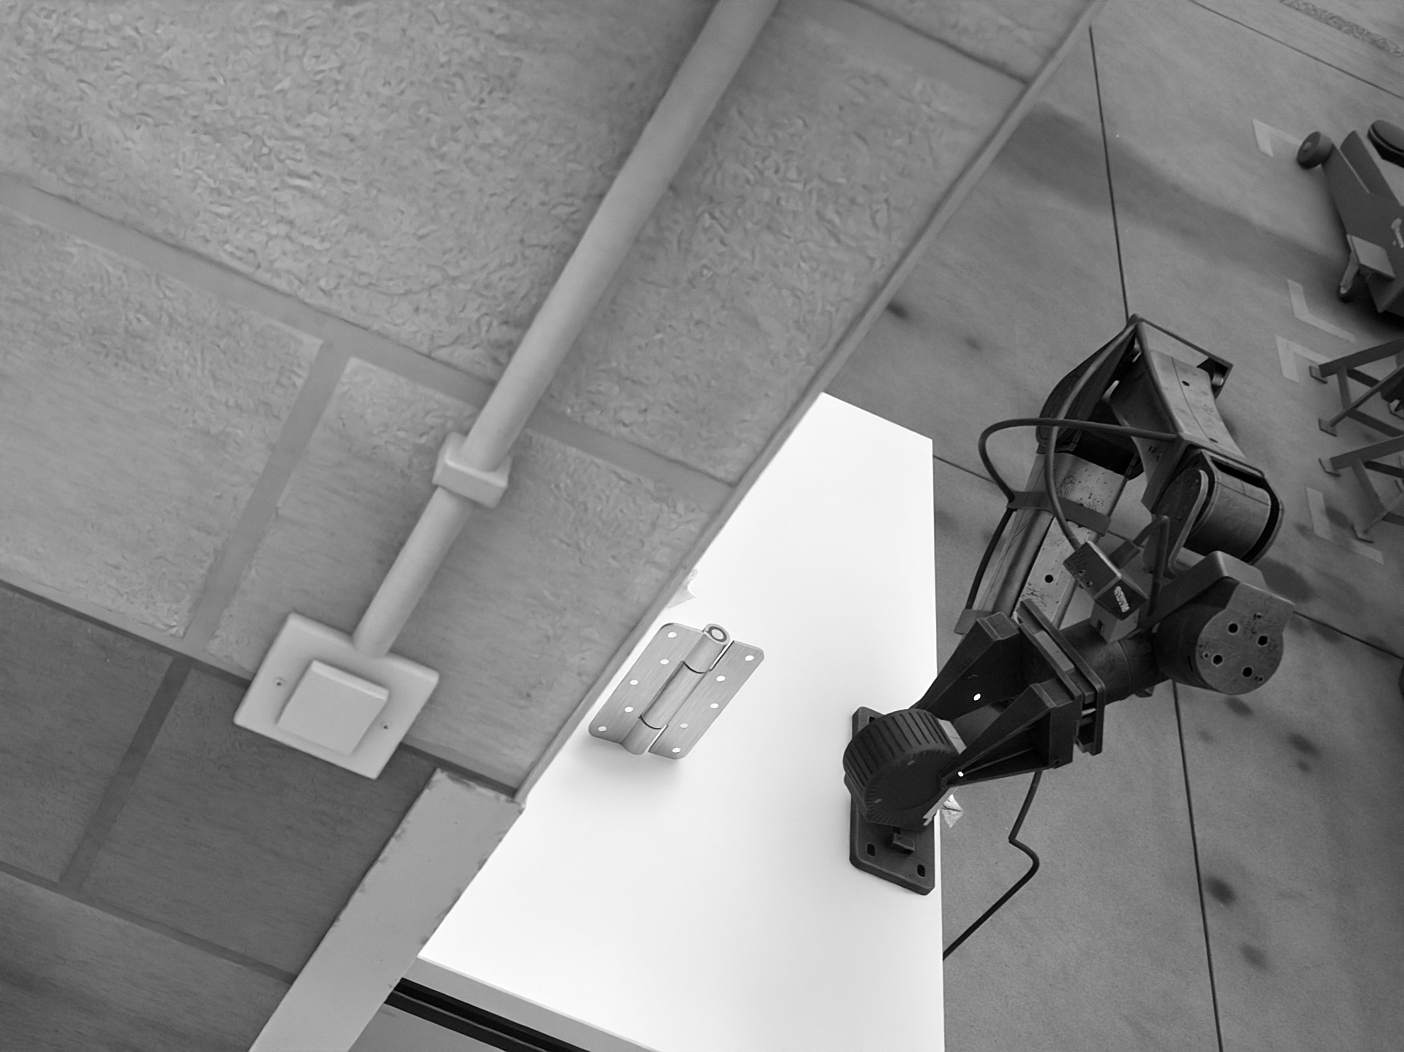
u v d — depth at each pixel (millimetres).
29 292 1026
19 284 1024
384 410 1031
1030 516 1751
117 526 1120
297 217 966
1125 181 4464
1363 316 4446
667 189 918
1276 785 3389
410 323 993
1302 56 5153
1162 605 1504
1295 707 3533
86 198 982
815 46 860
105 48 926
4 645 1199
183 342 1028
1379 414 4218
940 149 880
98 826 1295
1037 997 2929
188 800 1259
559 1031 1641
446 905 1270
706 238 931
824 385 966
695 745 1851
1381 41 5368
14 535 1140
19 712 1236
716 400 988
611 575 1074
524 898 1682
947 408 3732
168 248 993
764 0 828
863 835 1835
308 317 1004
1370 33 5376
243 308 1007
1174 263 4318
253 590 1132
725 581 1998
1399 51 5367
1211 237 4438
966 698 1584
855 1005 1728
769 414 988
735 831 1803
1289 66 5092
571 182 925
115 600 1158
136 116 946
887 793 1567
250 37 908
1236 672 1458
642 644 1907
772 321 953
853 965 1754
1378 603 3805
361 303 991
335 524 1088
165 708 1210
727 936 1728
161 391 1051
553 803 1754
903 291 3918
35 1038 1464
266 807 1249
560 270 957
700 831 1790
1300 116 4941
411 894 1269
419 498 1065
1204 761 3366
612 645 1107
